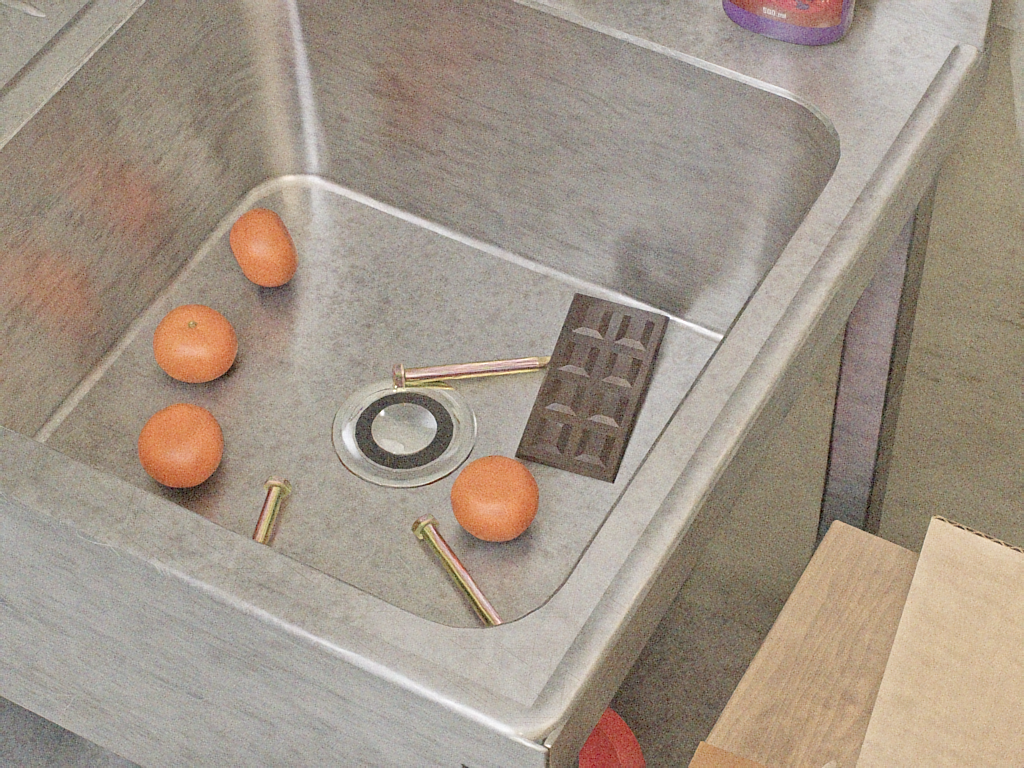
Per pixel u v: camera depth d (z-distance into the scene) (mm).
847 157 1333
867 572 1238
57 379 1485
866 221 1298
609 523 1171
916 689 943
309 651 1136
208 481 1461
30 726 1866
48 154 1396
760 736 1176
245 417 1494
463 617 1393
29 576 1251
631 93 1429
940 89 1364
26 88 1380
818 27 1375
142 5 1432
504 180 1536
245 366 1521
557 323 1540
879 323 1529
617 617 1133
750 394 1221
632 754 1725
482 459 1424
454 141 1535
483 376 1507
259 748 1257
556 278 1565
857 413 1602
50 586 1246
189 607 1167
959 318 1602
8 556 1247
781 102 1373
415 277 1568
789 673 1199
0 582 1275
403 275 1569
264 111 1583
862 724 1179
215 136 1557
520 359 1506
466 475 1416
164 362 1495
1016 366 1607
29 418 1471
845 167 1327
